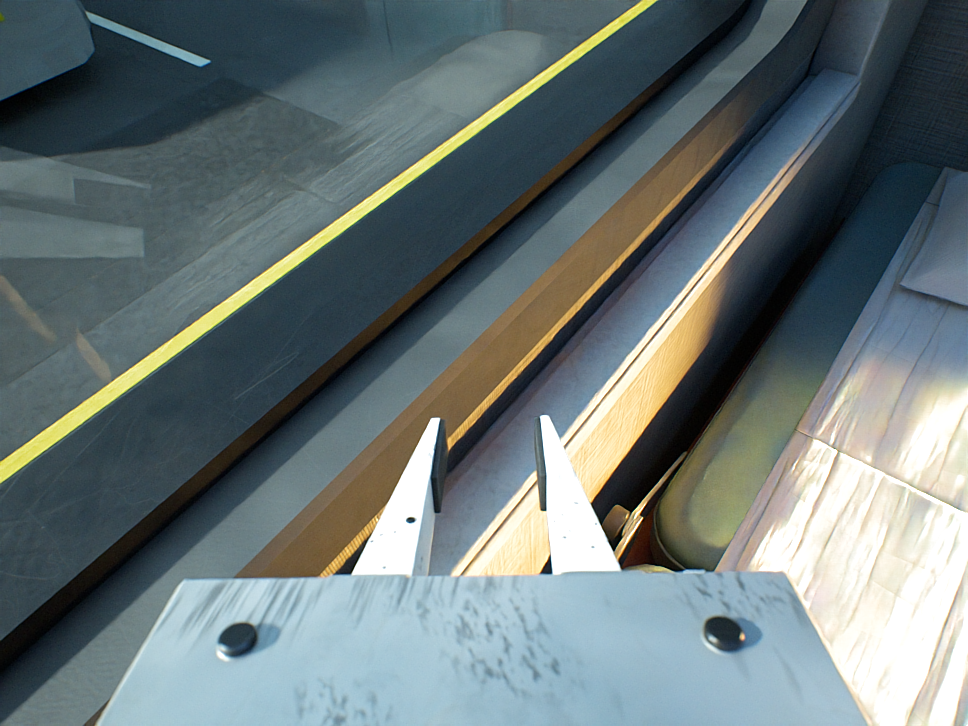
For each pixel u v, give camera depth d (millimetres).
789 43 443
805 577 559
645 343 366
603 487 665
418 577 117
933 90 1024
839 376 696
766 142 476
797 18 443
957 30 957
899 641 522
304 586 116
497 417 351
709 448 656
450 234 307
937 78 1010
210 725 92
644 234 408
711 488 624
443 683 97
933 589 547
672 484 648
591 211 330
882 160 1138
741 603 108
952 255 742
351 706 94
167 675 100
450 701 94
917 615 534
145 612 210
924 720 487
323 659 102
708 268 408
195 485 232
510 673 98
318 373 259
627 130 377
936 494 602
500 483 307
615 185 343
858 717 90
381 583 116
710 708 92
